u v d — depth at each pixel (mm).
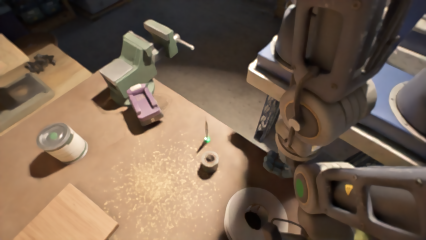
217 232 534
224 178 608
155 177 613
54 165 638
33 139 688
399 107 395
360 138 427
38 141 568
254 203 482
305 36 180
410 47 548
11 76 1100
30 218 559
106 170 627
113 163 639
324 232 294
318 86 190
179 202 575
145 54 695
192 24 2542
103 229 525
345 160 1296
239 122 1774
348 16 140
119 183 605
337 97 182
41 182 611
